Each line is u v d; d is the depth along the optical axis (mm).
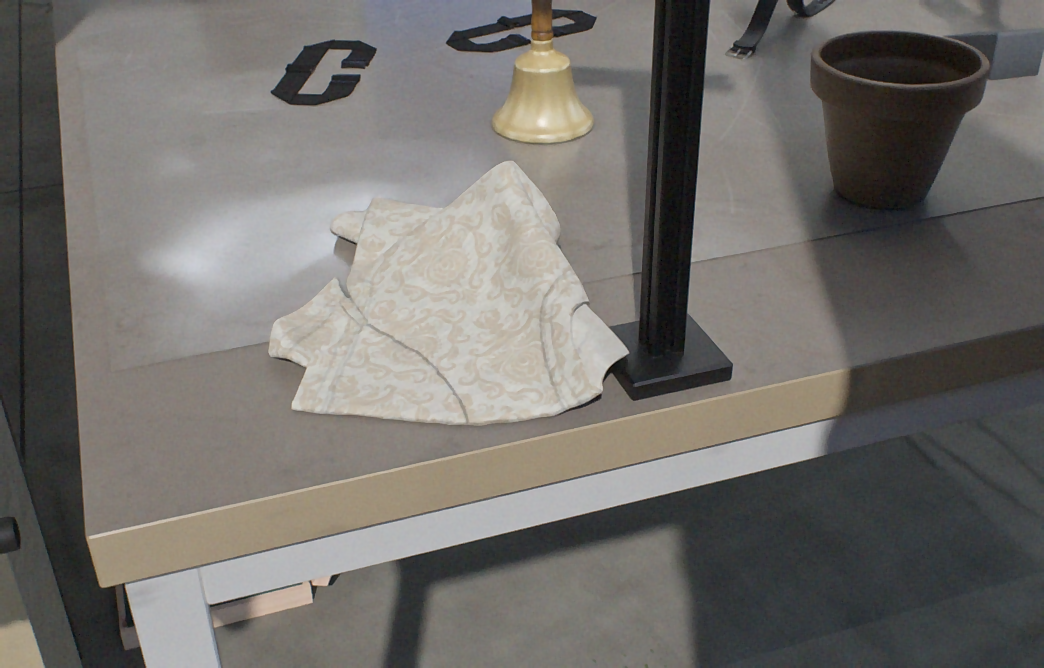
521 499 655
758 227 811
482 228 706
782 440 699
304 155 919
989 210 831
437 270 707
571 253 784
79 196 866
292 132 957
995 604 1567
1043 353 721
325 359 667
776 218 822
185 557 587
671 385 648
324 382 653
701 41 568
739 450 692
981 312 719
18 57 3371
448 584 1610
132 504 580
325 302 725
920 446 1848
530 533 1692
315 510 599
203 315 724
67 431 1905
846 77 773
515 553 1659
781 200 845
